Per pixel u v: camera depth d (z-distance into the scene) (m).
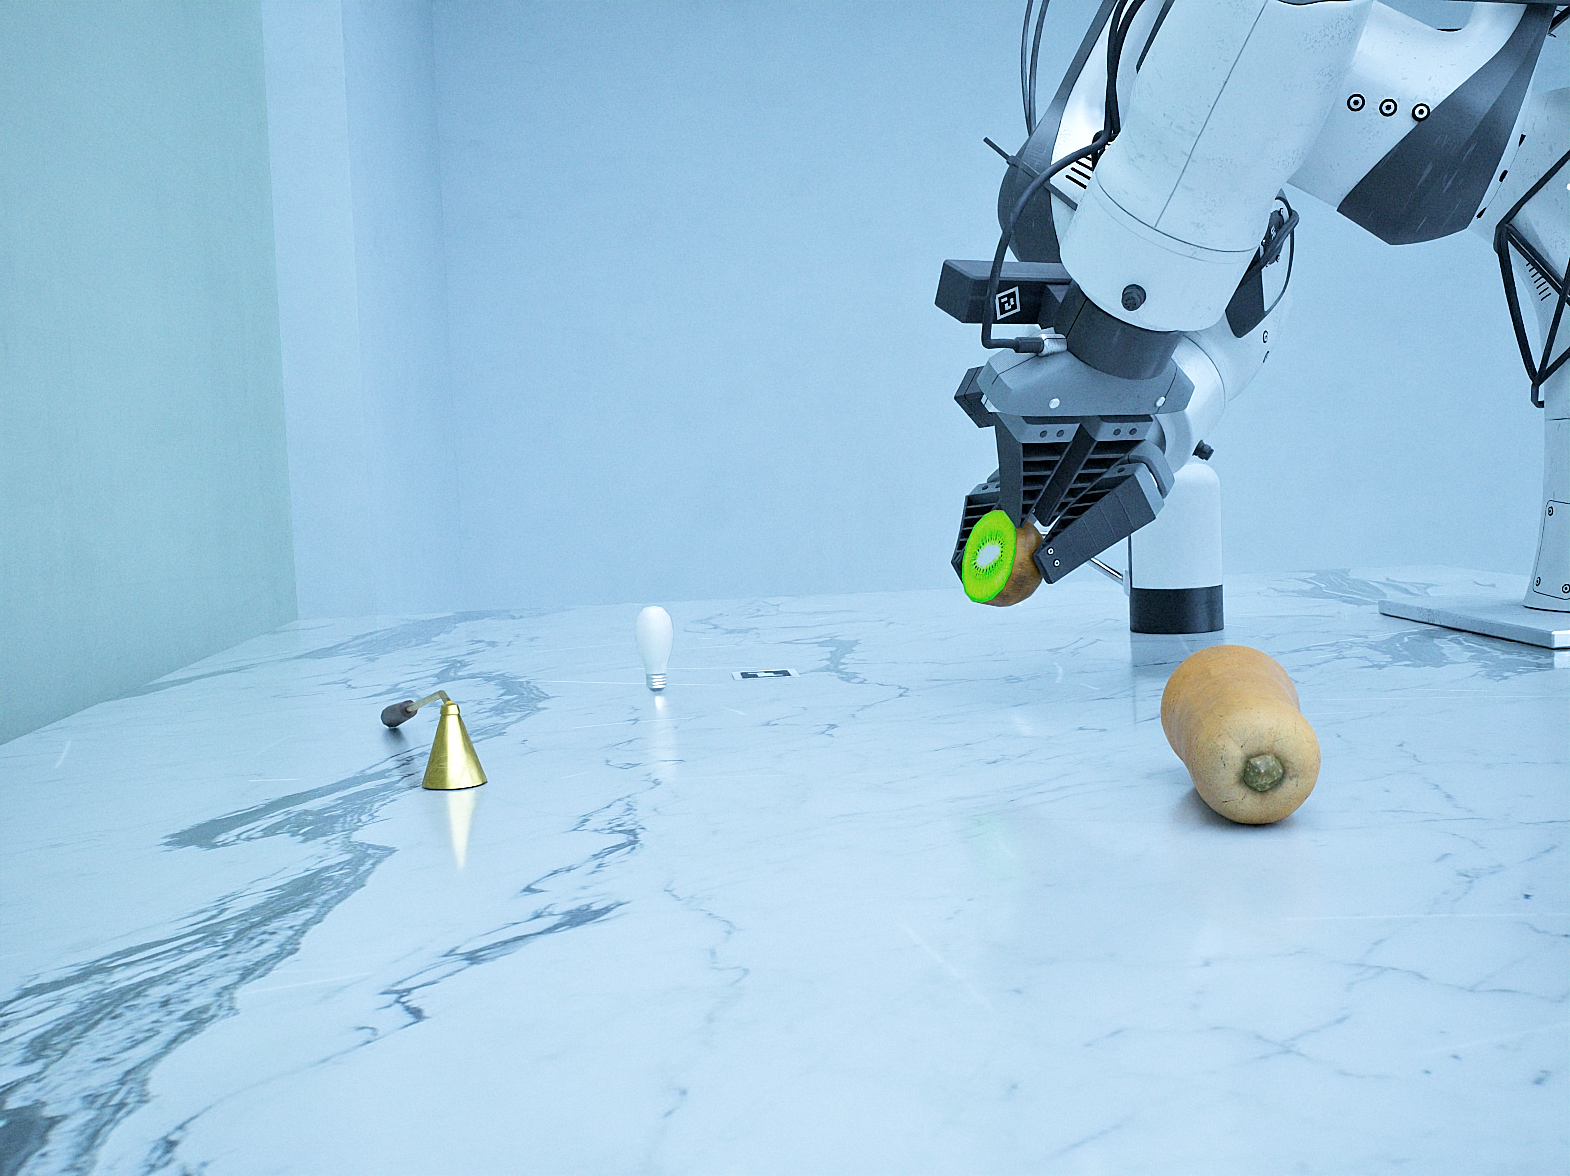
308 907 0.559
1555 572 1.203
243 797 0.762
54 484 1.318
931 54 2.955
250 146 1.986
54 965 0.501
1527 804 0.635
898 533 3.014
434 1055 0.411
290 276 2.093
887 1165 0.336
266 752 0.887
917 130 2.963
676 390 2.968
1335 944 0.470
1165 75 0.738
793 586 3.008
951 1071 0.386
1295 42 0.705
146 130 1.589
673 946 0.497
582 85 2.918
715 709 0.977
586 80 2.918
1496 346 3.063
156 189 1.614
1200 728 0.629
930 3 2.948
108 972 0.492
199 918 0.550
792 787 0.733
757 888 0.561
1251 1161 0.330
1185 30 0.726
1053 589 1.721
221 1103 0.384
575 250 2.938
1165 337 0.817
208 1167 0.348
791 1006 0.438
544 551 2.974
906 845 0.614
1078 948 0.478
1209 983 0.441
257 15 2.045
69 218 1.375
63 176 1.365
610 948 0.498
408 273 2.514
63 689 1.317
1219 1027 0.407
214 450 1.778
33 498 1.273
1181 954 0.468
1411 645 1.135
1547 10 0.771
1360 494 3.066
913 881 0.562
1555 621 1.137
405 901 0.563
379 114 2.319
